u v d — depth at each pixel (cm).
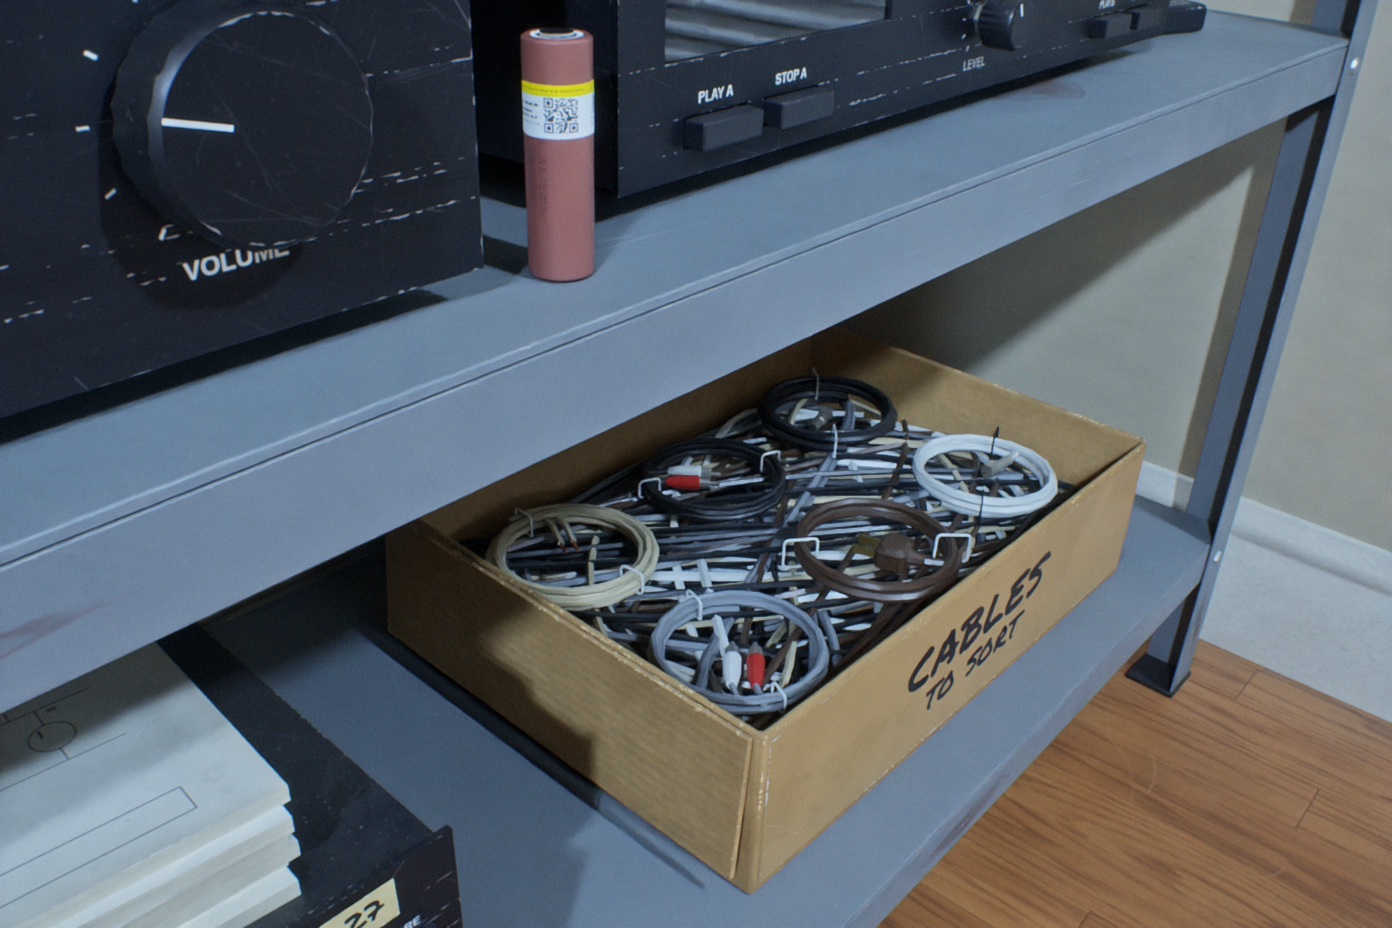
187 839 35.7
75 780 37.4
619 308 32.1
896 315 119.8
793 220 39.0
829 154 46.0
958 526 82.0
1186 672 102.8
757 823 60.3
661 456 87.0
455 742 72.0
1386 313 89.7
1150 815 89.3
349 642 79.8
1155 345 103.0
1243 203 93.9
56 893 33.6
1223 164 93.8
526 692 68.9
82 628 23.3
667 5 37.5
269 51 22.4
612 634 70.9
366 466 27.3
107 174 23.1
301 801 43.2
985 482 87.4
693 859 64.9
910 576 78.3
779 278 37.0
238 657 78.0
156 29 21.9
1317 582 99.2
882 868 64.8
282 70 22.7
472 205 30.0
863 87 44.7
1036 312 109.4
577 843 65.6
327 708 74.1
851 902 62.8
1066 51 57.0
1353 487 96.0
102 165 23.0
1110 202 101.1
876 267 41.0
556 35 30.5
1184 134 58.6
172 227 24.5
